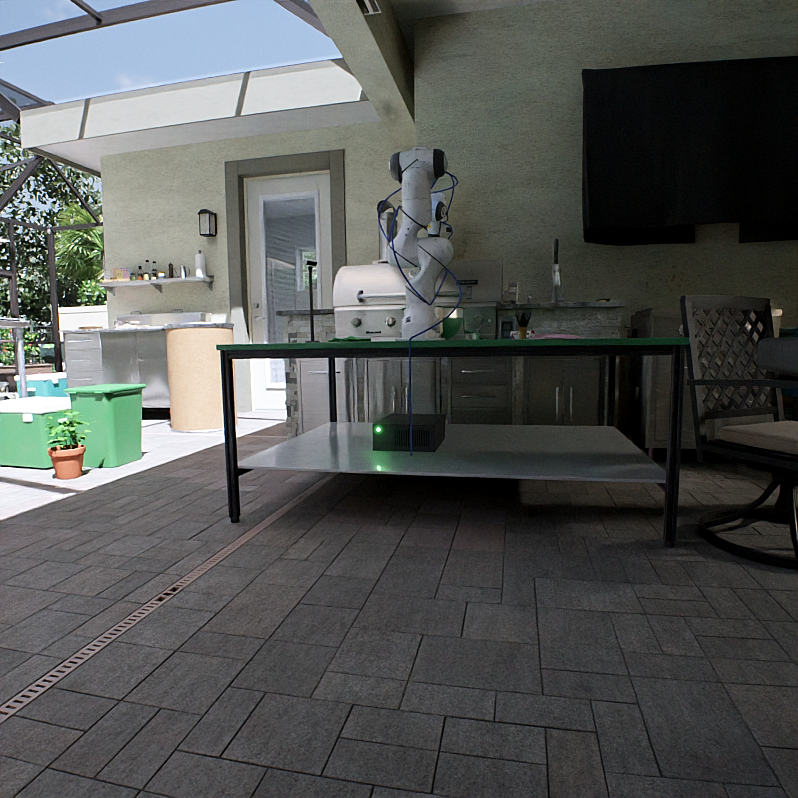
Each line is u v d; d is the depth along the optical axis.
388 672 1.150
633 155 3.430
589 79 3.434
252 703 1.049
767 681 1.069
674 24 3.478
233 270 5.582
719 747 0.896
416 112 3.903
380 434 2.407
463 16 3.756
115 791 0.823
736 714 0.977
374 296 3.346
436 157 1.933
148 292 5.843
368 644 1.262
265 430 4.505
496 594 1.507
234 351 2.068
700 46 3.461
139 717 1.002
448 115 3.859
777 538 1.858
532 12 3.657
